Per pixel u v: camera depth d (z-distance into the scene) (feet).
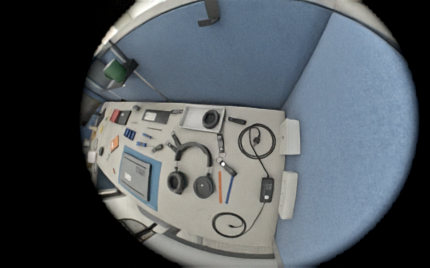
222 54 0.888
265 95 1.541
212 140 1.373
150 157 1.230
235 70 1.104
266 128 1.418
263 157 1.260
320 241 0.246
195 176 1.164
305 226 0.434
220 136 1.330
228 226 0.871
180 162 1.233
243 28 0.615
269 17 0.504
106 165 1.018
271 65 0.977
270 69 1.034
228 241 0.763
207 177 1.099
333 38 0.413
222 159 1.253
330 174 0.437
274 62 0.932
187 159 1.256
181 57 0.896
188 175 1.164
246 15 0.505
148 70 1.026
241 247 1.973
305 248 0.296
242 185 1.133
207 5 0.406
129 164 1.074
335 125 0.480
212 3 0.396
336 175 0.389
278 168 1.215
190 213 0.928
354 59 0.305
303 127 0.904
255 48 0.800
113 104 1.776
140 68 0.956
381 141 0.193
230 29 0.626
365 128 0.277
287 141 0.919
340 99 0.445
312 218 0.418
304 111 0.914
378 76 0.199
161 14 0.401
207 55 0.898
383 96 0.190
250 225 0.891
